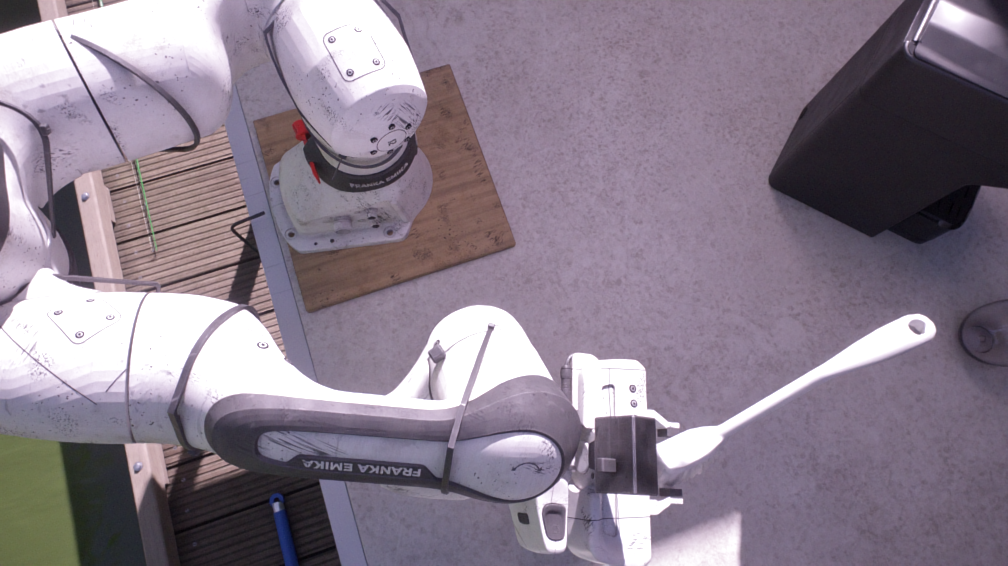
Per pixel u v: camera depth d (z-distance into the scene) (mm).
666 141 934
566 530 574
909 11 676
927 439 833
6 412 415
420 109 551
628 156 928
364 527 796
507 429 433
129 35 470
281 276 878
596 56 968
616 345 858
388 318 862
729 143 935
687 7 992
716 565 791
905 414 840
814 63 970
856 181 817
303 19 518
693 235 898
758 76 963
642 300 874
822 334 866
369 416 425
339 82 510
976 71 620
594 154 928
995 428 838
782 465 822
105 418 427
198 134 513
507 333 522
